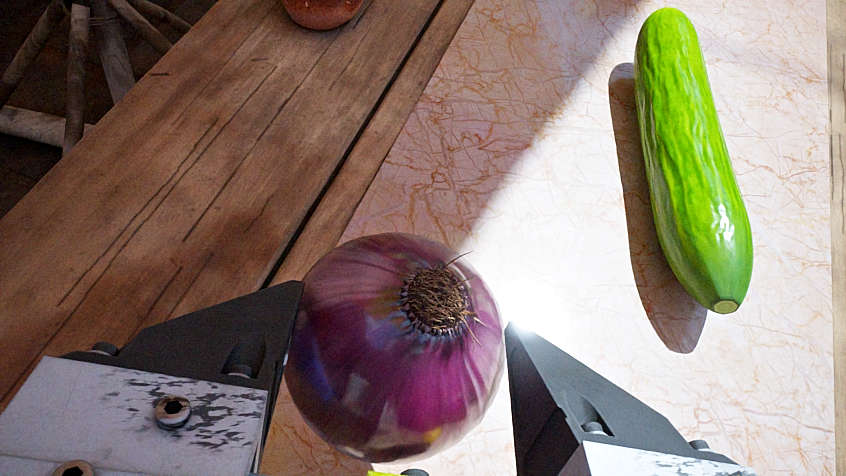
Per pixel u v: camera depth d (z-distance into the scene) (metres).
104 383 0.103
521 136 0.411
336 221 0.357
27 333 0.297
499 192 0.381
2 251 0.319
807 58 0.503
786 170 0.427
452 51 0.448
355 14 0.450
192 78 0.404
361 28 0.454
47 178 0.347
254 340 0.132
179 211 0.347
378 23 0.460
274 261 0.340
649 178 0.377
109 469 0.090
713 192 0.335
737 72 0.480
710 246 0.319
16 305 0.304
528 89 0.437
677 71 0.390
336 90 0.415
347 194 0.368
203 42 0.423
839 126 0.465
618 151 0.415
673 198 0.346
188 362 0.116
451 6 0.482
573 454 0.122
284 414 0.290
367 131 0.398
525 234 0.366
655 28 0.417
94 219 0.337
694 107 0.373
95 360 0.109
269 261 0.337
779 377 0.336
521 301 0.341
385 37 0.452
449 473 0.285
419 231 0.357
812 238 0.396
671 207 0.345
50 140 1.190
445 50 0.452
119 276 0.320
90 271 0.320
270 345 0.130
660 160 0.368
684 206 0.338
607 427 0.131
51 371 0.102
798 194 0.416
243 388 0.109
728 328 0.349
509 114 0.420
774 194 0.413
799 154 0.438
